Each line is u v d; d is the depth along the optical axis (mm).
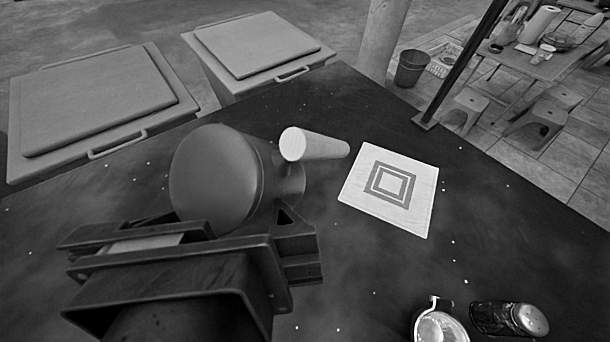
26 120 623
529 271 413
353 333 353
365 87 743
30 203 475
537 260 424
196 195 160
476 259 423
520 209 487
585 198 1512
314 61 883
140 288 95
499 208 488
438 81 2302
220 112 656
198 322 91
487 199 500
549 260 425
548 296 389
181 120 722
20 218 455
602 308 380
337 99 703
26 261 407
